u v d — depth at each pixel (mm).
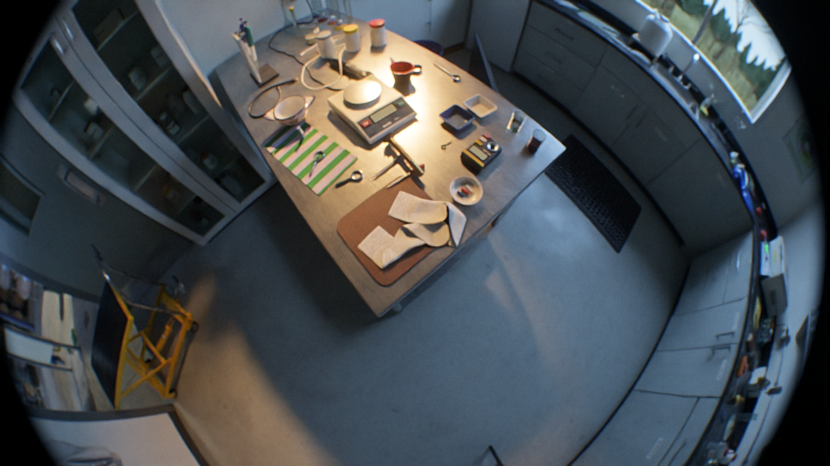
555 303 1397
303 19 1092
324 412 1219
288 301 1442
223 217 1460
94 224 749
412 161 669
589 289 1412
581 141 1815
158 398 1144
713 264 987
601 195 1625
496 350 1324
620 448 746
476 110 769
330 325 1395
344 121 764
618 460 680
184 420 1112
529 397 1215
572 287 1423
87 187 608
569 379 1229
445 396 1248
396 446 1147
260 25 984
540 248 1516
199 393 1207
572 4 1202
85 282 811
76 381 941
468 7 1763
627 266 1446
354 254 618
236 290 1464
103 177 601
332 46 861
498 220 1262
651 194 1524
